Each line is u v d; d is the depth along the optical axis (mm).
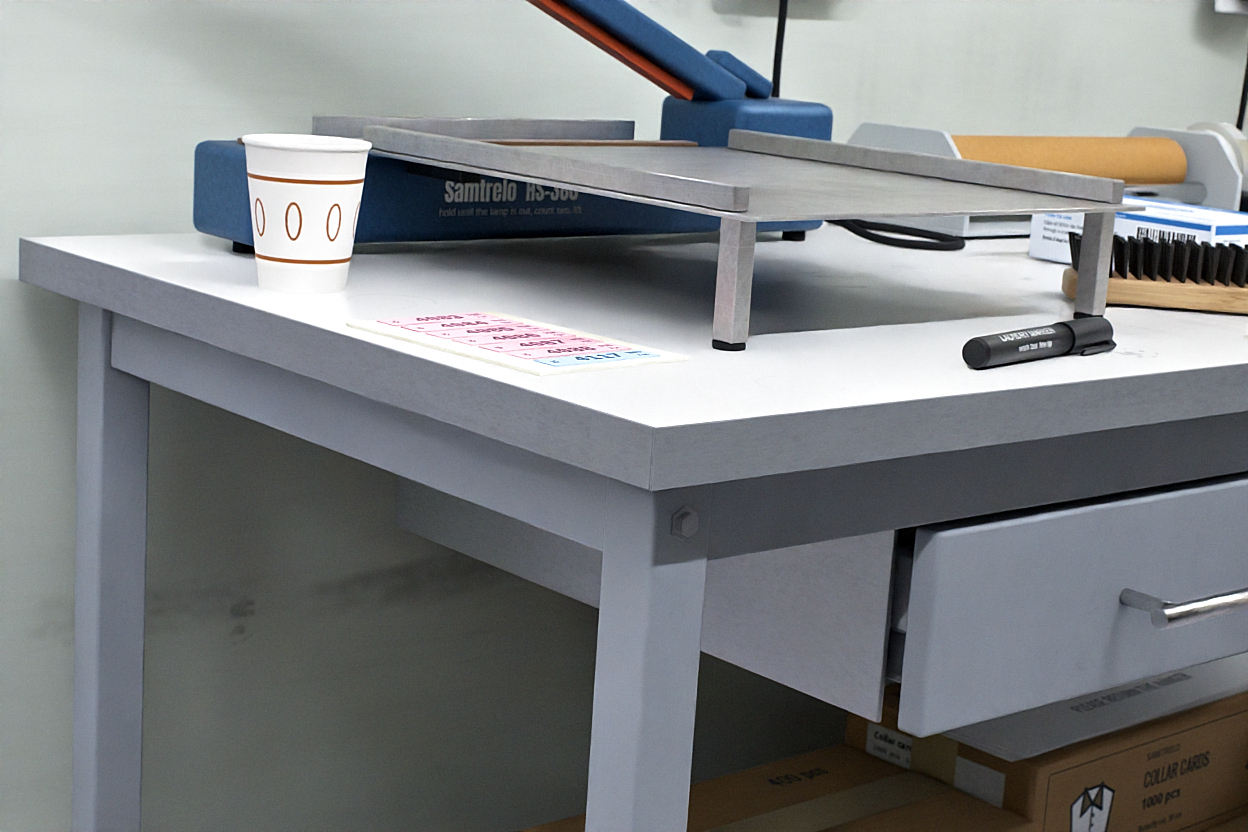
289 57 1479
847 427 960
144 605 1382
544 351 1032
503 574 1696
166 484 1481
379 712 1641
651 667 947
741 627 1192
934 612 1074
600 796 975
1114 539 1163
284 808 1600
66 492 1432
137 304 1227
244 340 1137
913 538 1348
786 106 1564
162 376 1279
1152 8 2100
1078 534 1141
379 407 1101
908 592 1114
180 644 1513
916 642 1083
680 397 953
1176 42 2136
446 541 1408
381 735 1647
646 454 889
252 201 1187
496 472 1026
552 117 1639
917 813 1685
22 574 1422
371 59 1523
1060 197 1288
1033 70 2000
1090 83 2059
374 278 1264
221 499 1512
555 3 1454
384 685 1639
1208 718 1867
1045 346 1115
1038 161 1801
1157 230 1498
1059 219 1564
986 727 1763
